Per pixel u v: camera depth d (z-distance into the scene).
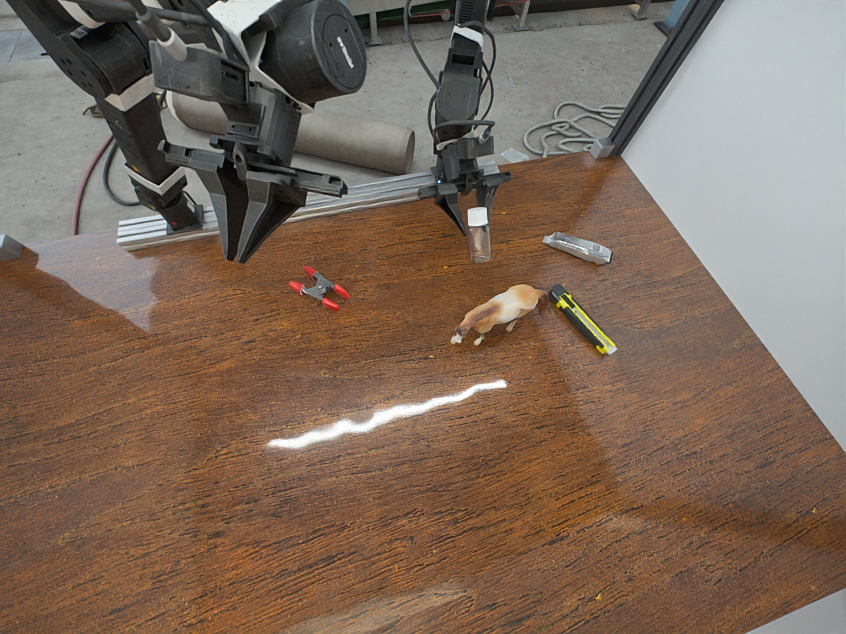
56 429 0.561
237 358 0.627
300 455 0.560
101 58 0.369
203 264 0.712
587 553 0.517
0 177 1.732
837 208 0.541
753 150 0.631
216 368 0.617
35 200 1.677
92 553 0.491
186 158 0.312
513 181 0.860
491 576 0.500
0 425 0.560
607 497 0.552
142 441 0.558
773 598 0.503
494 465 0.566
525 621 0.479
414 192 0.791
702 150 0.717
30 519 0.505
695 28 0.654
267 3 0.259
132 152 0.512
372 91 2.182
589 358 0.658
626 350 0.669
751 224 0.661
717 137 0.684
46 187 1.716
